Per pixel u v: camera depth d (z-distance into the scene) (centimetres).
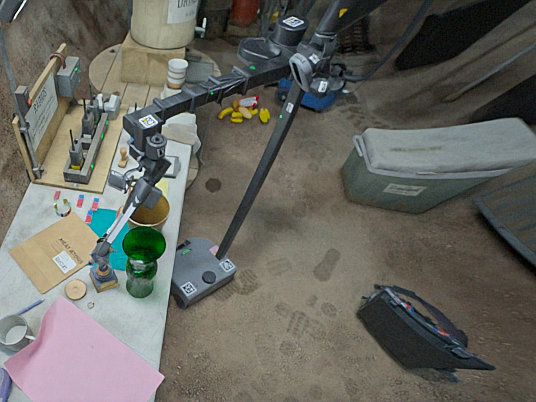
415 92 280.0
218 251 174.4
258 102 274.1
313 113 268.6
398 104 274.2
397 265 193.1
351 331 173.0
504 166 183.1
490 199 200.2
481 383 160.4
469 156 184.3
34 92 113.5
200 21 317.1
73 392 90.3
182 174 130.9
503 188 198.5
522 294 183.6
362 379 159.7
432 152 188.2
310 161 238.2
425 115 264.1
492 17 280.3
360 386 158.0
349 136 254.5
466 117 257.8
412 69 296.0
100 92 166.8
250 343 171.3
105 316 101.2
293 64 77.1
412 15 335.1
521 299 182.2
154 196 80.1
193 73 170.1
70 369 93.3
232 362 166.6
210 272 172.7
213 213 214.5
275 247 200.6
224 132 253.8
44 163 132.4
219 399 158.0
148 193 79.6
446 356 136.3
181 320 177.9
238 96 278.0
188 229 208.4
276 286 187.5
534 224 186.2
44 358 95.0
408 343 146.8
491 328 173.8
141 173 131.5
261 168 122.2
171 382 162.1
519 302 181.3
